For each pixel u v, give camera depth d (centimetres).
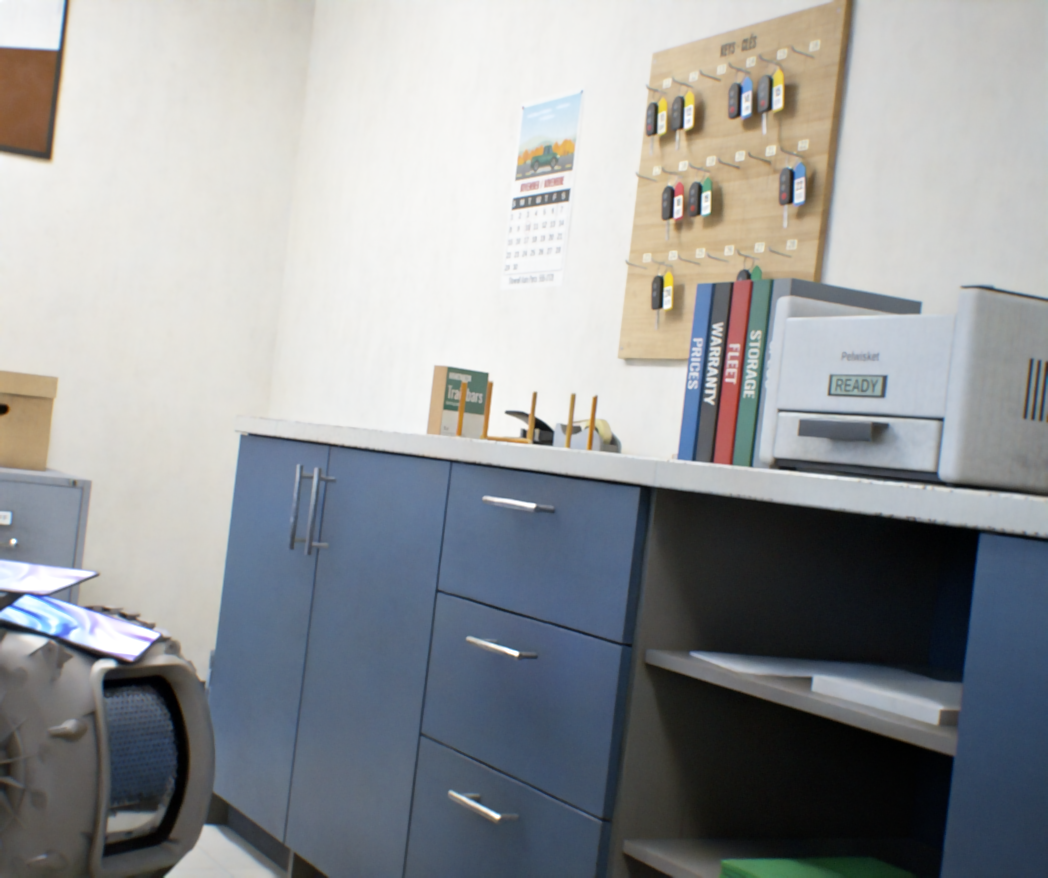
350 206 490.7
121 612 313.2
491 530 271.1
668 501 234.3
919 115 275.5
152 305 515.9
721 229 319.3
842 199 290.8
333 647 323.2
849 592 249.3
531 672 254.9
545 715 249.8
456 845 270.4
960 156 265.9
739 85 314.7
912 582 254.6
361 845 302.4
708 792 239.7
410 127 458.2
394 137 467.2
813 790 248.1
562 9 388.2
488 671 267.0
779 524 243.0
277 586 352.9
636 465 232.9
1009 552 171.3
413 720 289.0
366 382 466.6
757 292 261.3
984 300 192.8
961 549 253.3
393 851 290.5
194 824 301.3
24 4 493.2
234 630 373.5
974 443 193.1
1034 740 165.8
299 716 334.7
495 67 415.9
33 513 440.9
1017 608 169.5
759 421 257.4
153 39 512.1
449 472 286.9
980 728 172.3
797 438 218.1
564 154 379.8
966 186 264.0
